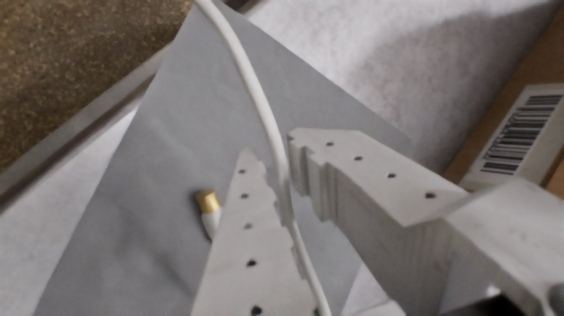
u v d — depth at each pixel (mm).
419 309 74
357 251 95
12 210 145
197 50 174
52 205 151
